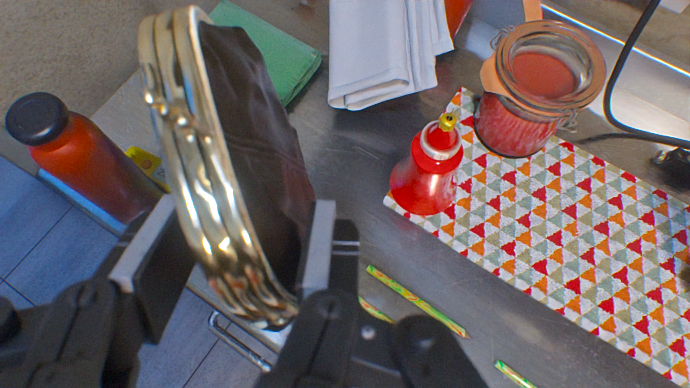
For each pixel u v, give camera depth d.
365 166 0.527
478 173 0.518
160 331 0.115
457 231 0.494
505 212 0.501
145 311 0.107
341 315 0.092
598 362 0.450
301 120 0.549
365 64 0.495
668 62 0.502
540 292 0.470
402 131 0.542
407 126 0.545
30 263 1.309
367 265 0.486
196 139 0.107
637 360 0.450
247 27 0.573
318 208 0.125
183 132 0.107
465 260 0.487
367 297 0.474
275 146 0.141
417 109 0.553
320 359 0.083
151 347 1.225
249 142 0.127
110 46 1.178
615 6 0.505
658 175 0.520
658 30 0.499
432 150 0.383
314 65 0.563
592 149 0.532
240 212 0.105
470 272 0.482
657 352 0.449
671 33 0.494
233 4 0.585
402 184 0.455
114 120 0.551
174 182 0.106
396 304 0.471
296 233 0.132
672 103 0.535
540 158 0.524
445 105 0.554
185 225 0.105
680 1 0.428
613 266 0.479
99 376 0.084
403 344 0.086
